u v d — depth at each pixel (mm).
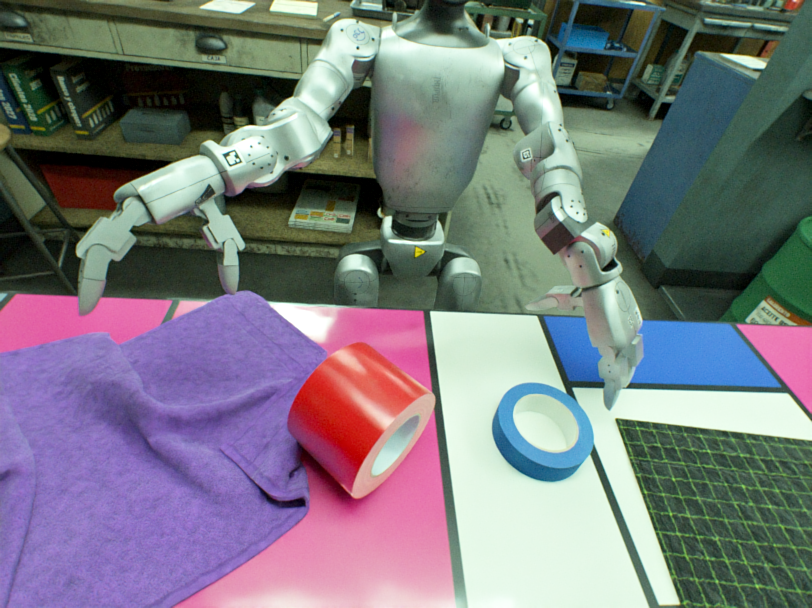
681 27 4074
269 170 427
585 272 517
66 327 620
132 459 489
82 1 1296
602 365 540
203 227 413
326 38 630
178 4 1387
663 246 2066
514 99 676
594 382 646
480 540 468
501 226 2395
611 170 3103
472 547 462
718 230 1896
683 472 548
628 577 457
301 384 567
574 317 748
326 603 413
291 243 1973
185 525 445
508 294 1971
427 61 647
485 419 579
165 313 658
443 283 949
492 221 2424
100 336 598
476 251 2194
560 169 559
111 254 350
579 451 519
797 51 1474
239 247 432
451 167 756
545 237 535
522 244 2285
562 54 3729
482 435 561
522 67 666
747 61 1877
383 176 771
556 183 545
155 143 1711
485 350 670
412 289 1928
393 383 447
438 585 433
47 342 598
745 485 544
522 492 511
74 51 1405
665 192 2133
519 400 563
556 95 650
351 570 435
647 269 2172
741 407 641
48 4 1299
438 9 636
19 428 494
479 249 2210
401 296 1886
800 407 653
